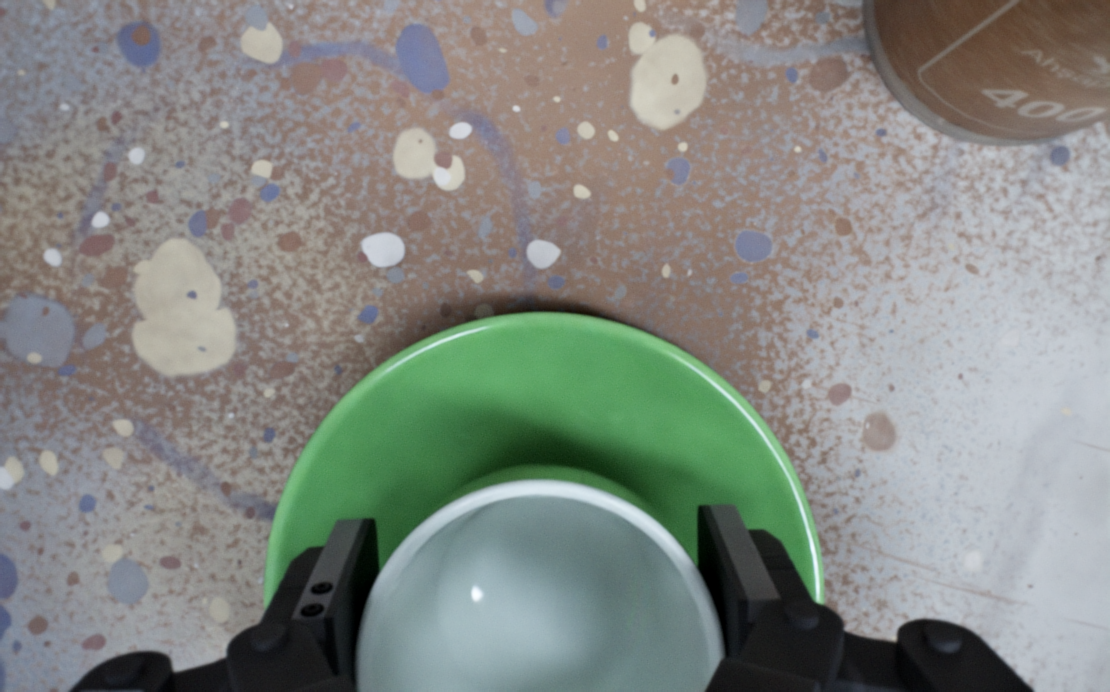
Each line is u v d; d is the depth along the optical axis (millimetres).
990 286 218
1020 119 194
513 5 220
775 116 219
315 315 222
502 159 221
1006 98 186
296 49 221
